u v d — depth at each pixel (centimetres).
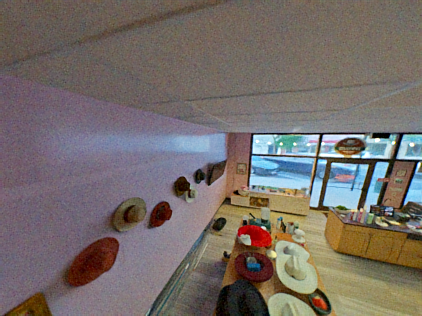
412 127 248.2
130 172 126.8
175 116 165.0
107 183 109.0
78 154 90.2
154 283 173.6
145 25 34.4
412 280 214.3
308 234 318.3
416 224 241.4
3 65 54.4
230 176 481.6
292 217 389.3
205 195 310.3
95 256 99.4
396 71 55.6
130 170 126.6
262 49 43.3
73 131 86.8
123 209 122.5
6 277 68.2
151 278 167.4
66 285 90.6
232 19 32.8
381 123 202.6
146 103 108.4
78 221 93.6
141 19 33.1
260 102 101.8
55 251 84.1
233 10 30.5
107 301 118.0
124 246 128.6
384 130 313.2
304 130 337.2
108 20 33.5
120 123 114.3
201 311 172.1
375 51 43.6
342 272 226.1
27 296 75.2
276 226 221.6
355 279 214.8
